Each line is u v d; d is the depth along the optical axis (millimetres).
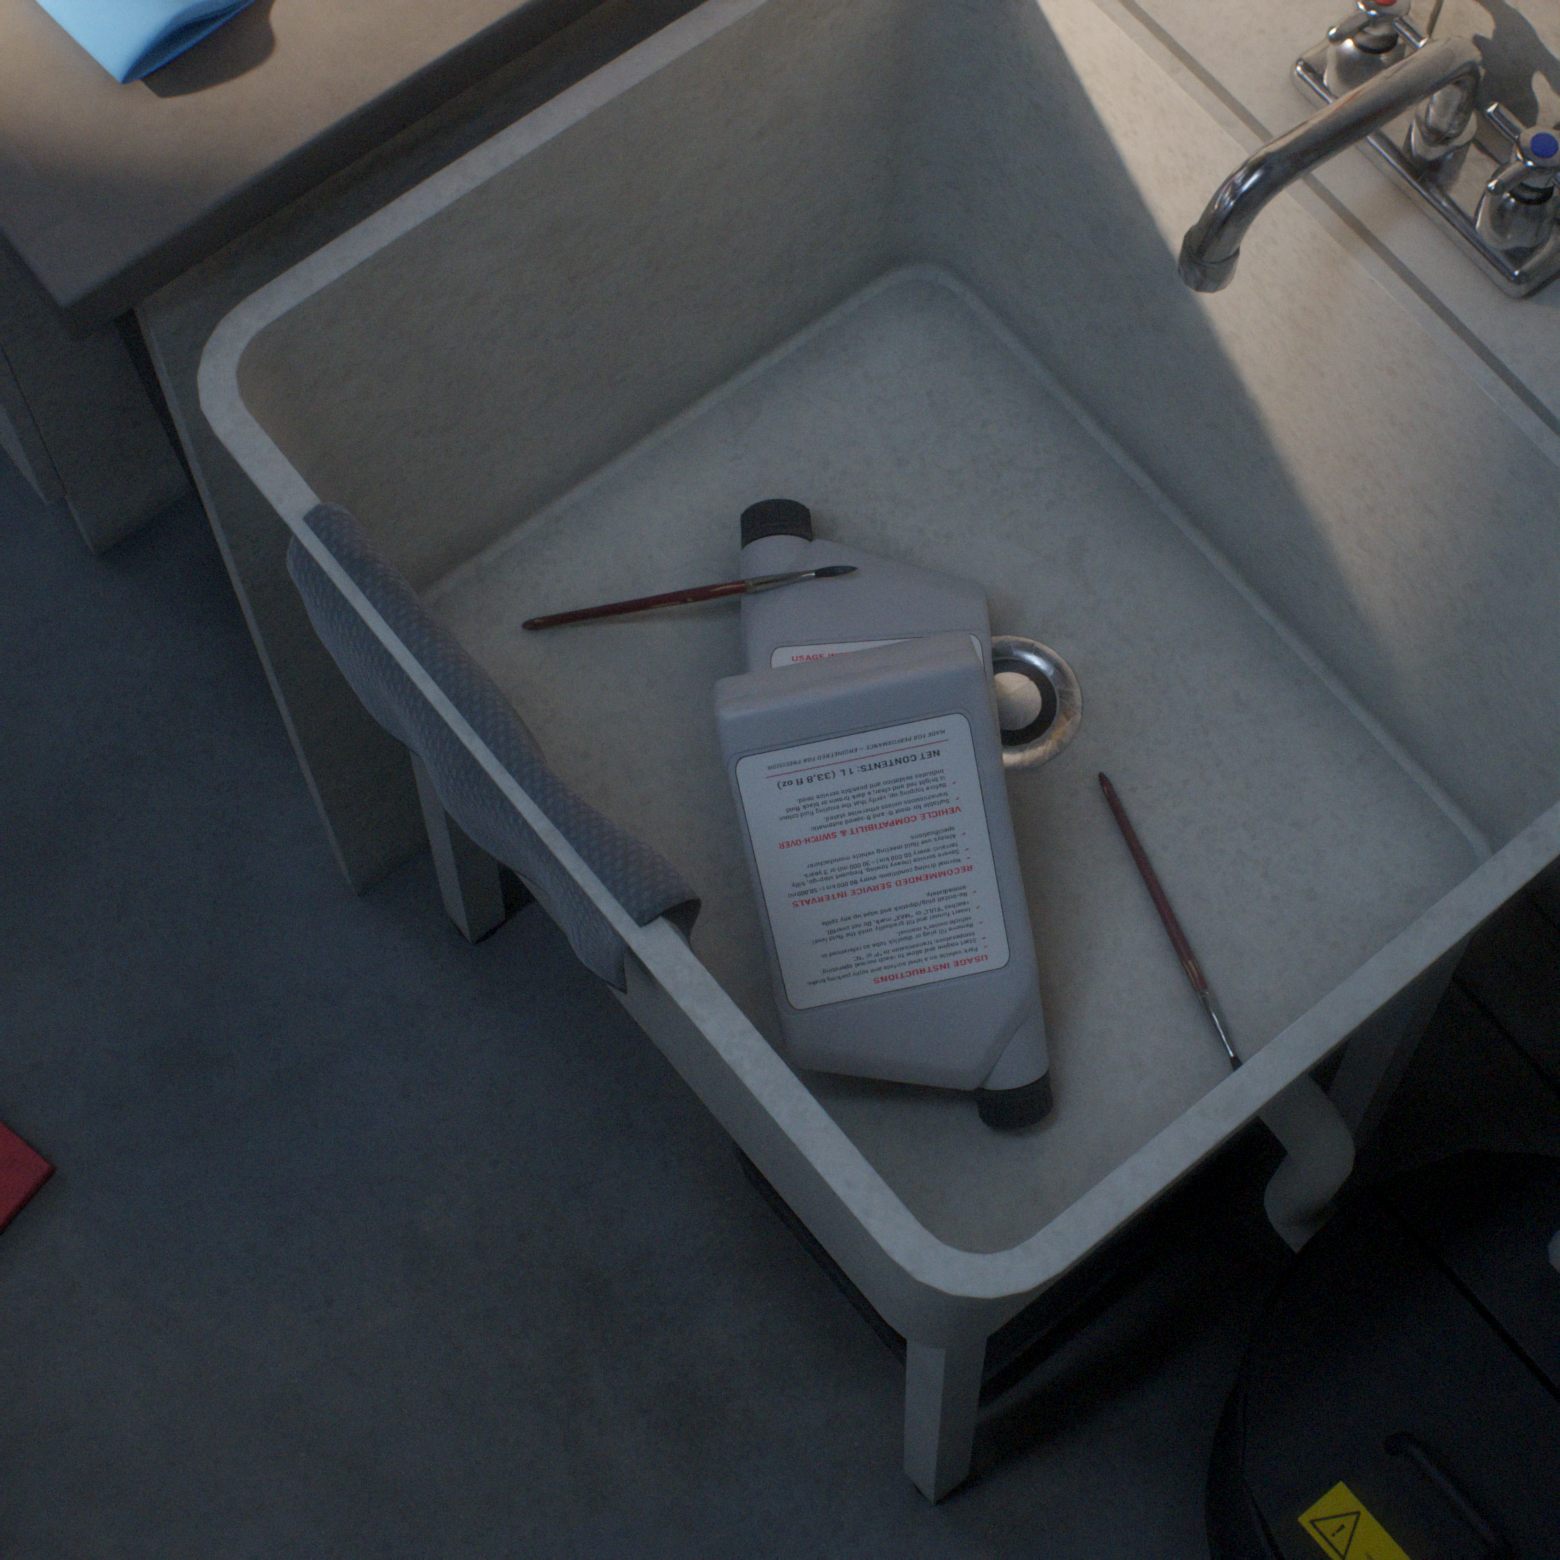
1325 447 1566
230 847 2193
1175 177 1528
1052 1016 1616
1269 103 1473
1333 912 1649
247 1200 2090
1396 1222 1768
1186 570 1726
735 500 1726
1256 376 1580
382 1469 2021
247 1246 2077
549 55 1481
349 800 2035
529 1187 2107
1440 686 1613
